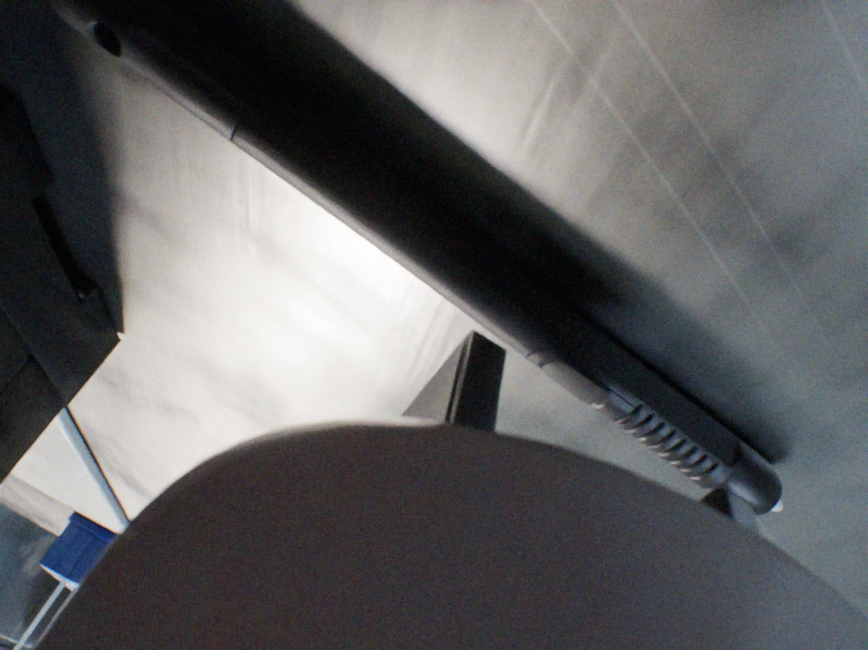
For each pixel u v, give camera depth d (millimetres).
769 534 130
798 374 95
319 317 137
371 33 82
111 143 121
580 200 88
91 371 182
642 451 126
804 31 62
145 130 114
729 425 110
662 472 129
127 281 162
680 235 86
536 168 87
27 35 108
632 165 81
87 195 139
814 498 116
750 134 72
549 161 85
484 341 74
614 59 72
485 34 76
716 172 77
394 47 82
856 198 72
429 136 90
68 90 115
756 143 72
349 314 132
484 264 97
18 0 102
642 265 92
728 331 95
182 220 131
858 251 77
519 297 98
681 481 129
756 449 112
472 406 65
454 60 80
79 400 259
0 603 915
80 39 104
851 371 91
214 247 134
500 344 119
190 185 121
